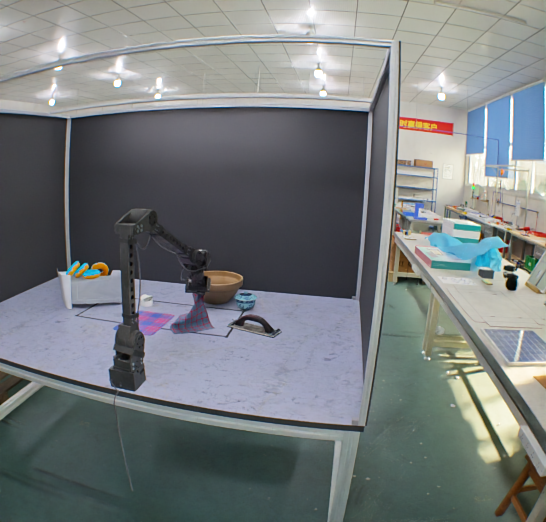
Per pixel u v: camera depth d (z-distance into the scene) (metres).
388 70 1.169
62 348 1.497
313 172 2.241
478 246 3.646
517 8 3.489
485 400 2.706
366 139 2.160
